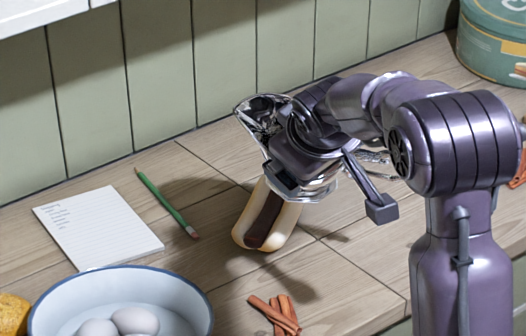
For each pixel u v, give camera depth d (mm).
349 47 1753
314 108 1032
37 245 1446
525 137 769
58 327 1316
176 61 1551
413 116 741
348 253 1435
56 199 1520
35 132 1470
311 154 1114
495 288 783
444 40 1850
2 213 1496
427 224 799
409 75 861
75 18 1405
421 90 786
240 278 1399
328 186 1296
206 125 1676
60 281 1307
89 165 1562
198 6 1518
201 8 1523
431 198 777
